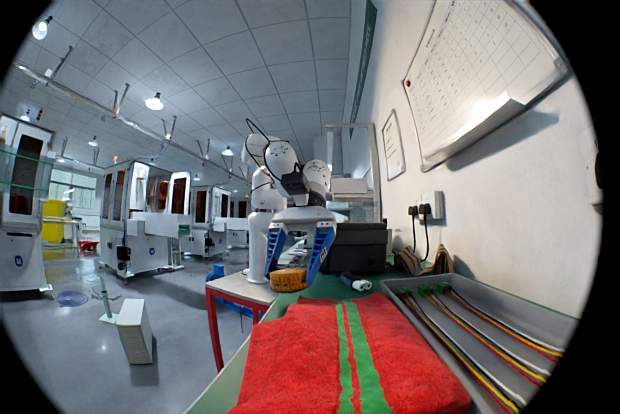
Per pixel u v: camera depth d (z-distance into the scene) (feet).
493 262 0.688
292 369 0.318
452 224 1.255
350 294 1.024
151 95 6.920
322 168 1.401
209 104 8.746
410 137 2.071
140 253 7.476
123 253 6.078
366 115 4.444
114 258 6.649
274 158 1.382
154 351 2.792
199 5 2.945
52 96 2.958
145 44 3.757
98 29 1.875
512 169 0.544
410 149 2.119
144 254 7.737
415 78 1.543
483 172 0.834
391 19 1.557
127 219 6.302
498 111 0.470
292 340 0.434
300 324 0.510
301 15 3.800
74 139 8.242
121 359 1.973
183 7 2.830
